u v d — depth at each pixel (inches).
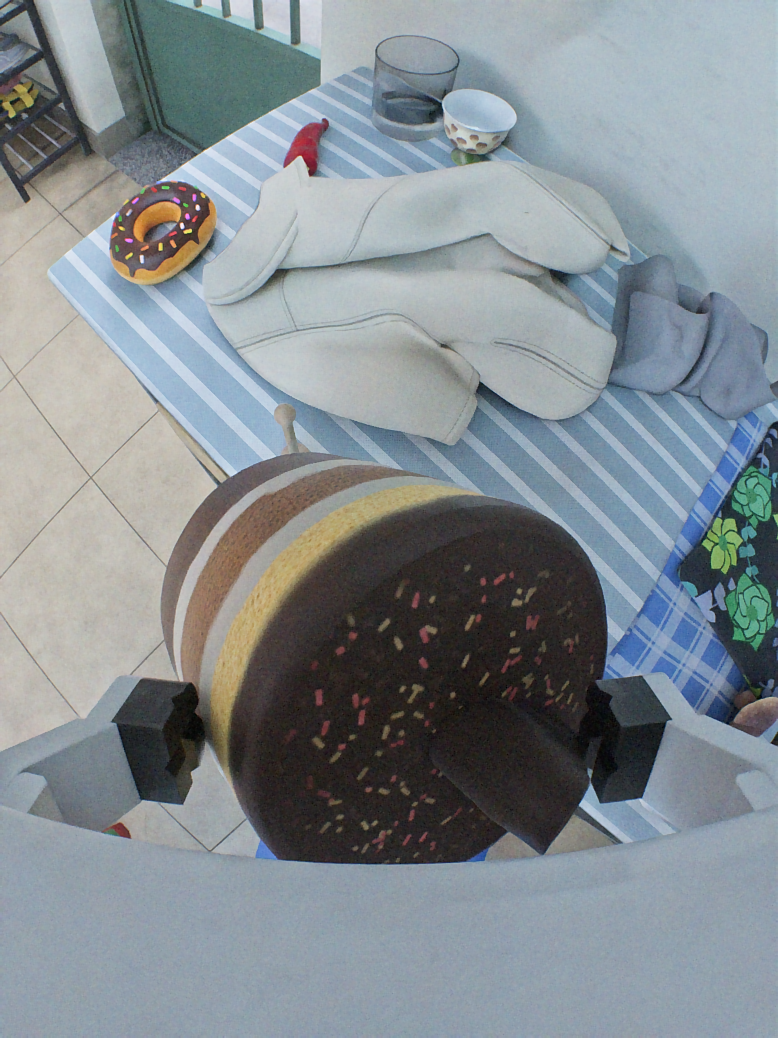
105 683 44.04
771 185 12.79
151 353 16.57
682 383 16.72
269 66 36.33
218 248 17.59
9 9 36.94
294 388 15.91
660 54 11.99
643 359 16.46
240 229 14.71
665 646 15.45
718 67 10.83
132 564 46.57
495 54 16.58
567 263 14.52
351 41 20.49
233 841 41.74
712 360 15.71
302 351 16.13
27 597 45.07
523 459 16.55
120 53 44.39
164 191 16.22
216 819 42.10
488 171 14.29
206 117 49.40
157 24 38.98
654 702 3.26
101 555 46.52
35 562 45.86
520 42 15.34
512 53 16.04
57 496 47.37
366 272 15.39
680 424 17.27
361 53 20.87
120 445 48.86
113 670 44.37
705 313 14.52
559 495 16.38
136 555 46.77
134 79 49.32
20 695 42.96
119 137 55.51
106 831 38.21
